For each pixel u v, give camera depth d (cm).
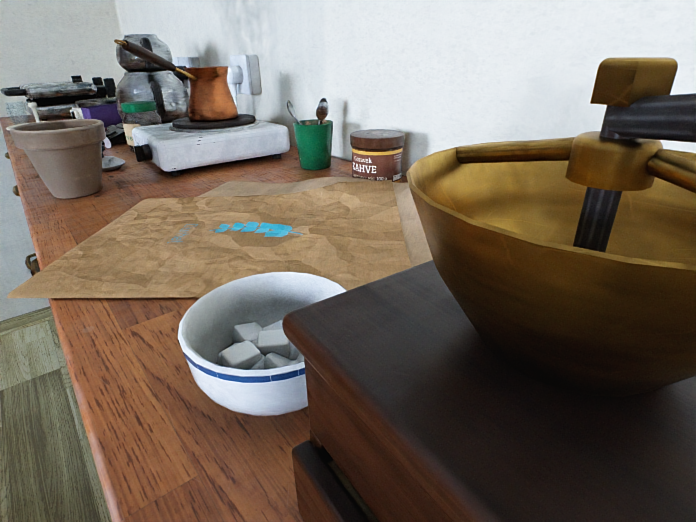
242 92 97.1
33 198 59.9
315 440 15.1
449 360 11.0
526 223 13.9
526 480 7.8
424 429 9.0
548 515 7.2
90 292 34.6
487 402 9.6
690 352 6.9
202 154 69.4
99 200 58.2
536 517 7.2
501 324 8.6
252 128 74.8
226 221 48.7
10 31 148.9
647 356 7.2
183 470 19.8
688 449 8.3
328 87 77.3
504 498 7.5
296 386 19.3
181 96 100.7
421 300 13.6
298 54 81.4
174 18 124.2
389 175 59.5
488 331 9.6
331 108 78.4
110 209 54.6
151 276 37.1
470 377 10.4
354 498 13.8
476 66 53.0
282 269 37.6
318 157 69.4
